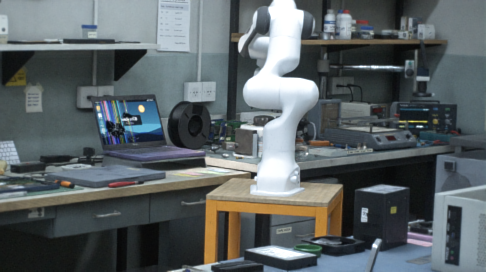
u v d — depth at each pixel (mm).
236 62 5551
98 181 4224
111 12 5084
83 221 4186
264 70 4289
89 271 5134
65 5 4904
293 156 4298
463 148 5671
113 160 4711
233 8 5516
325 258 3092
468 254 2930
